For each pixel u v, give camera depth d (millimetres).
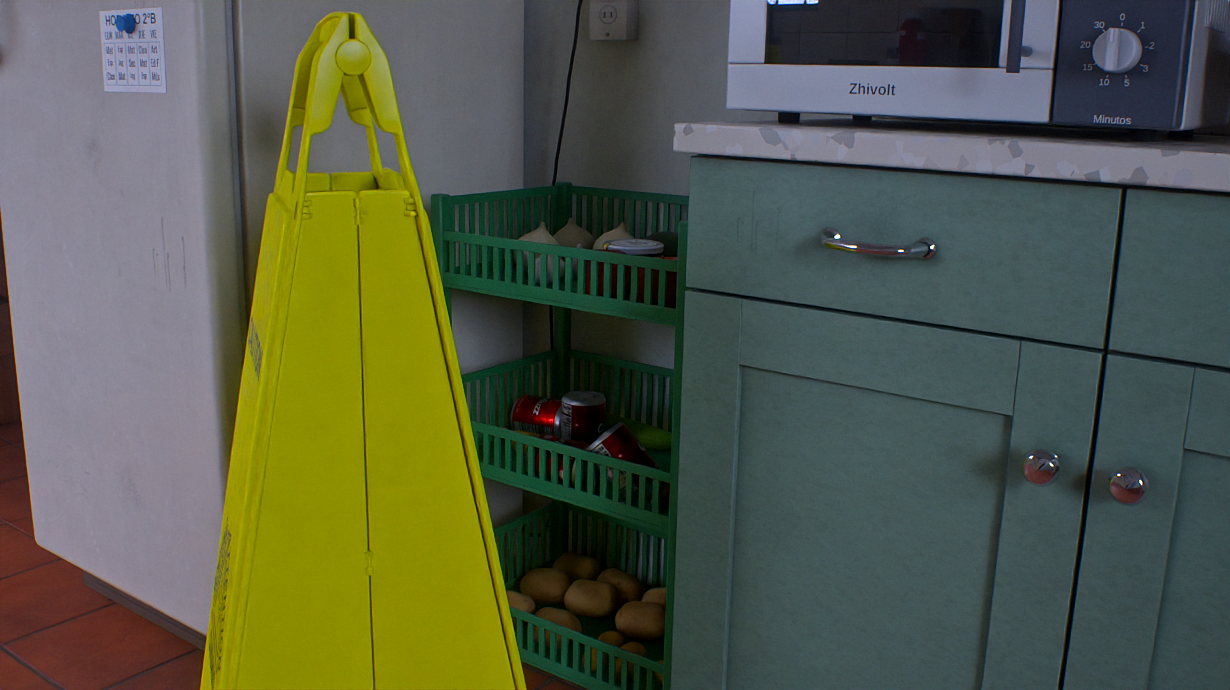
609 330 1852
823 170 1068
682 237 1329
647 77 1722
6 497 2378
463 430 1046
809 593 1169
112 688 1647
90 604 1908
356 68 964
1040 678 1023
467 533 1082
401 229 1003
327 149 1513
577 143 1825
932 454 1060
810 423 1134
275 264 990
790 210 1097
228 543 1106
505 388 1892
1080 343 952
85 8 1470
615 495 1465
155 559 1604
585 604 1732
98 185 1523
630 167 1770
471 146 1737
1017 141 941
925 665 1101
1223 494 909
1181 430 913
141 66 1410
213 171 1375
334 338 1004
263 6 1395
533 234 1653
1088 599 984
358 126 1550
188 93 1359
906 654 1112
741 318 1153
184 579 1564
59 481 1747
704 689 1265
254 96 1406
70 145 1551
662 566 1870
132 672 1694
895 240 1037
